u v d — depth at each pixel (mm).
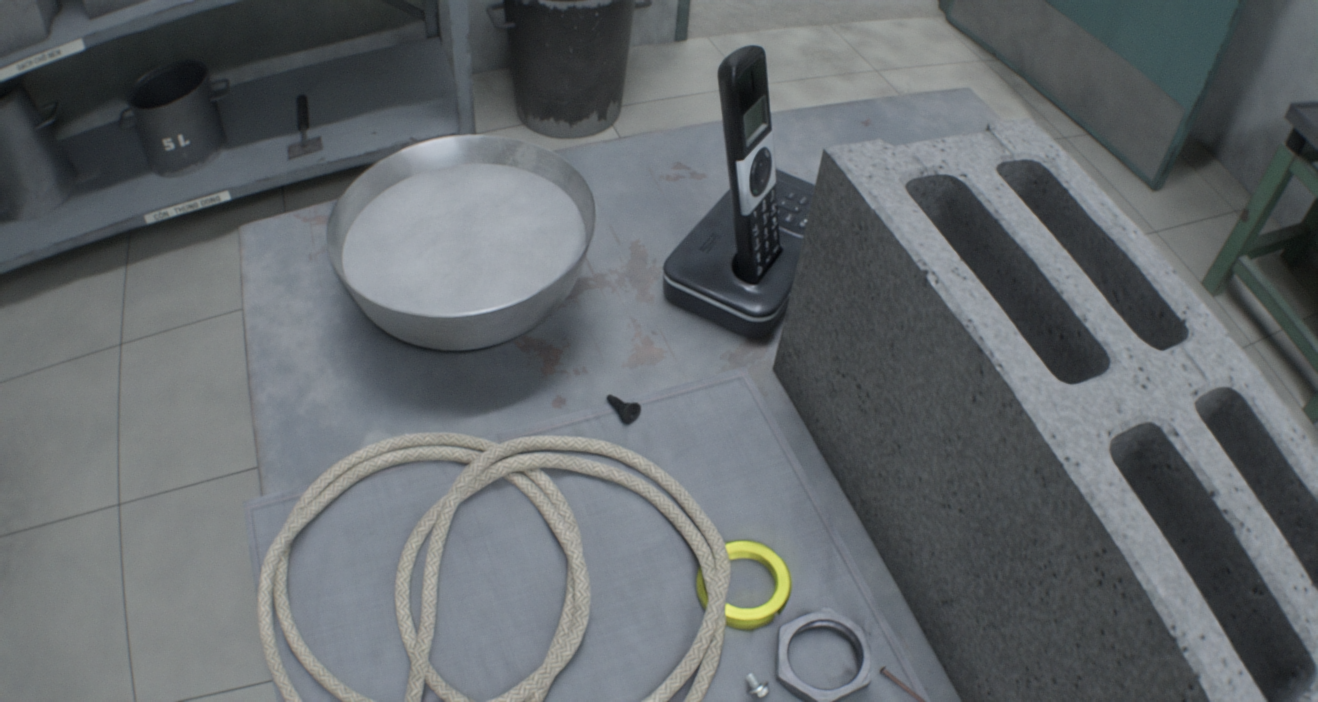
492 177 625
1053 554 356
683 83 2243
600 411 569
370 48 2032
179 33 1757
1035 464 356
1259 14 1971
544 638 468
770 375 600
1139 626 308
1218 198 2180
